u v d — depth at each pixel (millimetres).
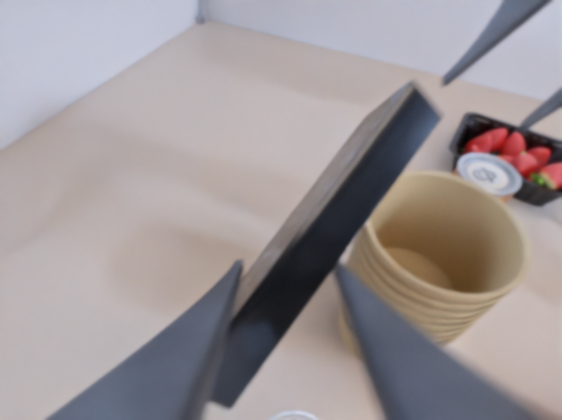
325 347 404
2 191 543
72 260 468
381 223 341
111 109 691
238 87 757
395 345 94
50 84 644
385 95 755
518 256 265
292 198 553
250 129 663
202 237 499
